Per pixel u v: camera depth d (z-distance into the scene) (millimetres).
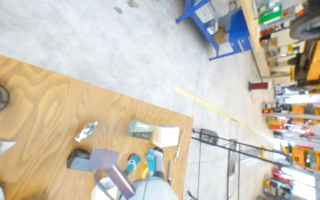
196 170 2300
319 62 4574
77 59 990
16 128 248
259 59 8203
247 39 1891
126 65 1297
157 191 118
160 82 1650
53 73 288
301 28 3466
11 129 243
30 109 261
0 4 723
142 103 467
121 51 1258
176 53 1899
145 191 117
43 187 275
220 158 3155
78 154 282
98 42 1103
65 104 303
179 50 1954
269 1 1868
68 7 951
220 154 3156
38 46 834
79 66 999
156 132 489
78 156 282
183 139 654
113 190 300
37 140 269
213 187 2836
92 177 344
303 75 5982
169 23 1788
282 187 9726
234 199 3989
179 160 628
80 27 1006
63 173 300
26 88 258
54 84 289
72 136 313
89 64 1051
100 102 361
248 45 2008
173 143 505
